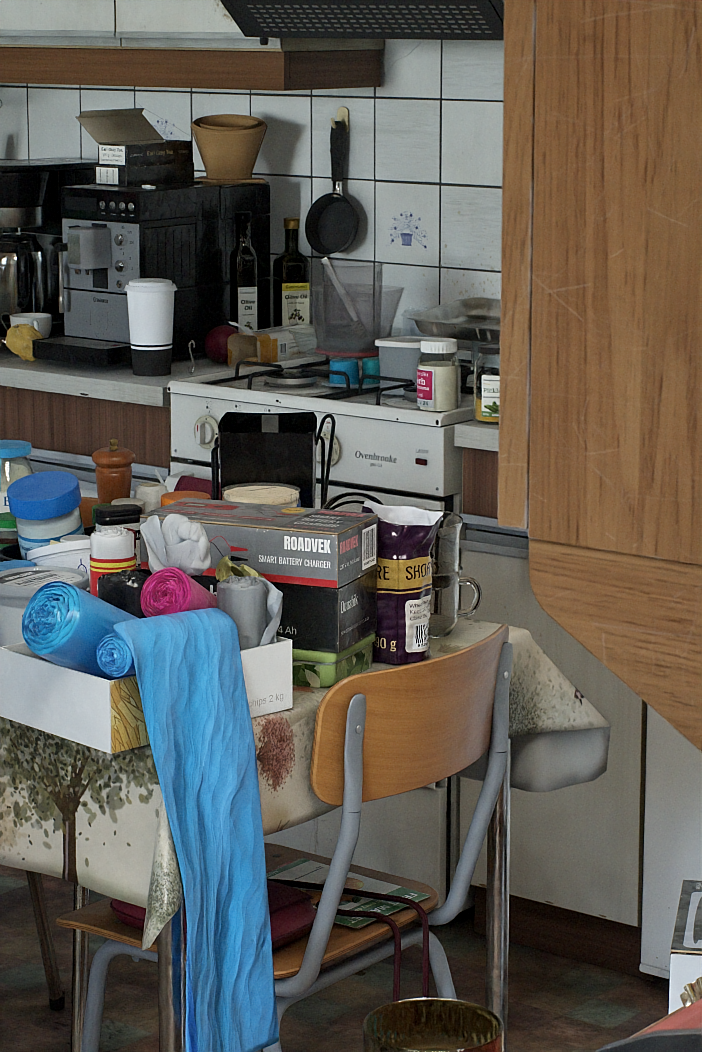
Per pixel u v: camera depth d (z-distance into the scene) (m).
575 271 1.195
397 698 2.846
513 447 1.236
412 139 4.775
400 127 4.788
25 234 5.106
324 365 4.715
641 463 1.189
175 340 4.736
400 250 4.834
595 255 1.187
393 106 4.791
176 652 2.653
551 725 3.195
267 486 3.173
